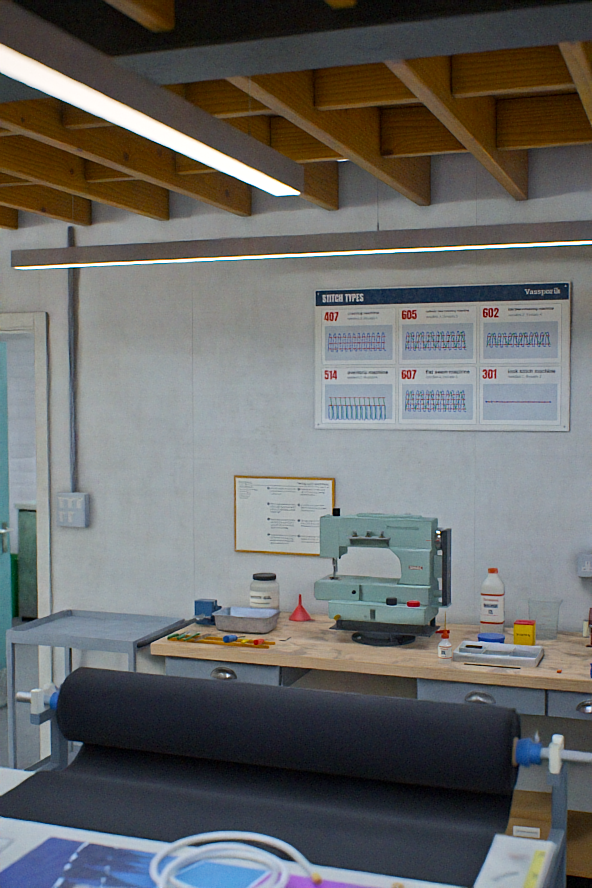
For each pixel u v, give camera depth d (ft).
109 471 15.796
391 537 13.060
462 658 12.205
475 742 7.613
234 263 14.981
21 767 16.997
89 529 15.956
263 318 14.877
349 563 14.635
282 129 12.045
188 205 15.170
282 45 7.011
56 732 9.273
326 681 14.829
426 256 14.078
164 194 15.115
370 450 14.459
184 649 12.972
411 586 12.928
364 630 13.131
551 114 11.179
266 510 14.964
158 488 15.543
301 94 9.414
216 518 15.261
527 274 13.658
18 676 22.400
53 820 7.544
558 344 13.552
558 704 11.609
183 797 7.920
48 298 15.998
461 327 13.950
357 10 7.026
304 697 8.215
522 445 13.784
